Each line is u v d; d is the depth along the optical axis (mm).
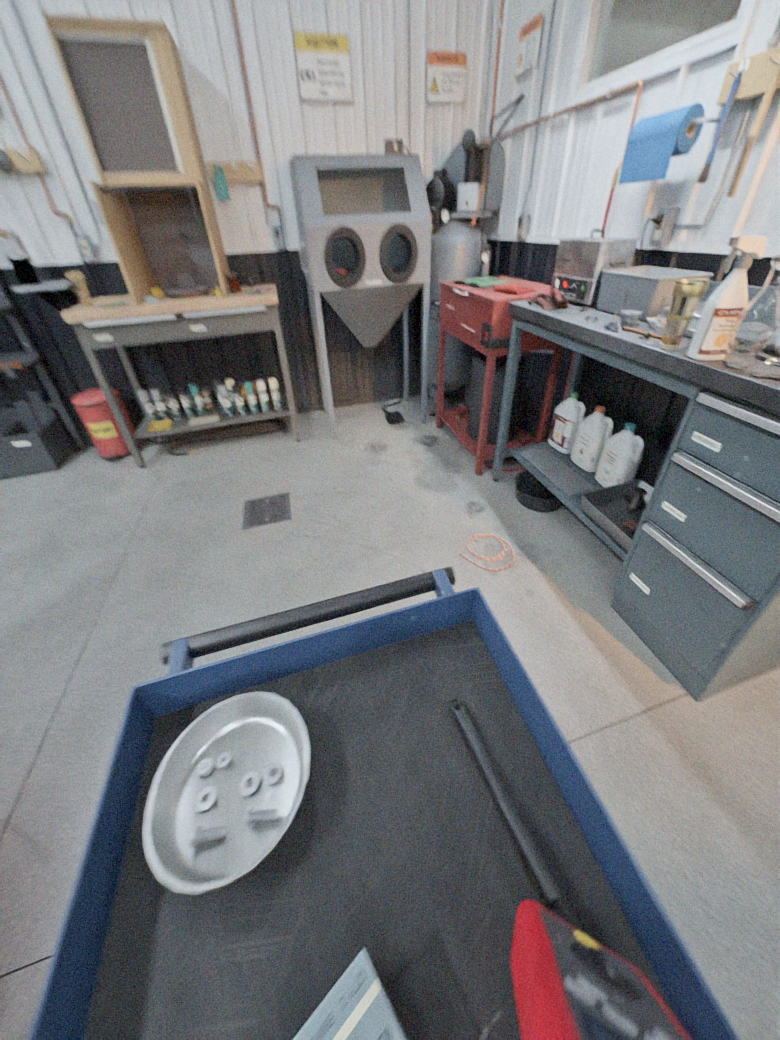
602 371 2046
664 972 271
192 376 2982
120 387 2873
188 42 2114
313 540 2019
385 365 3397
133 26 1821
